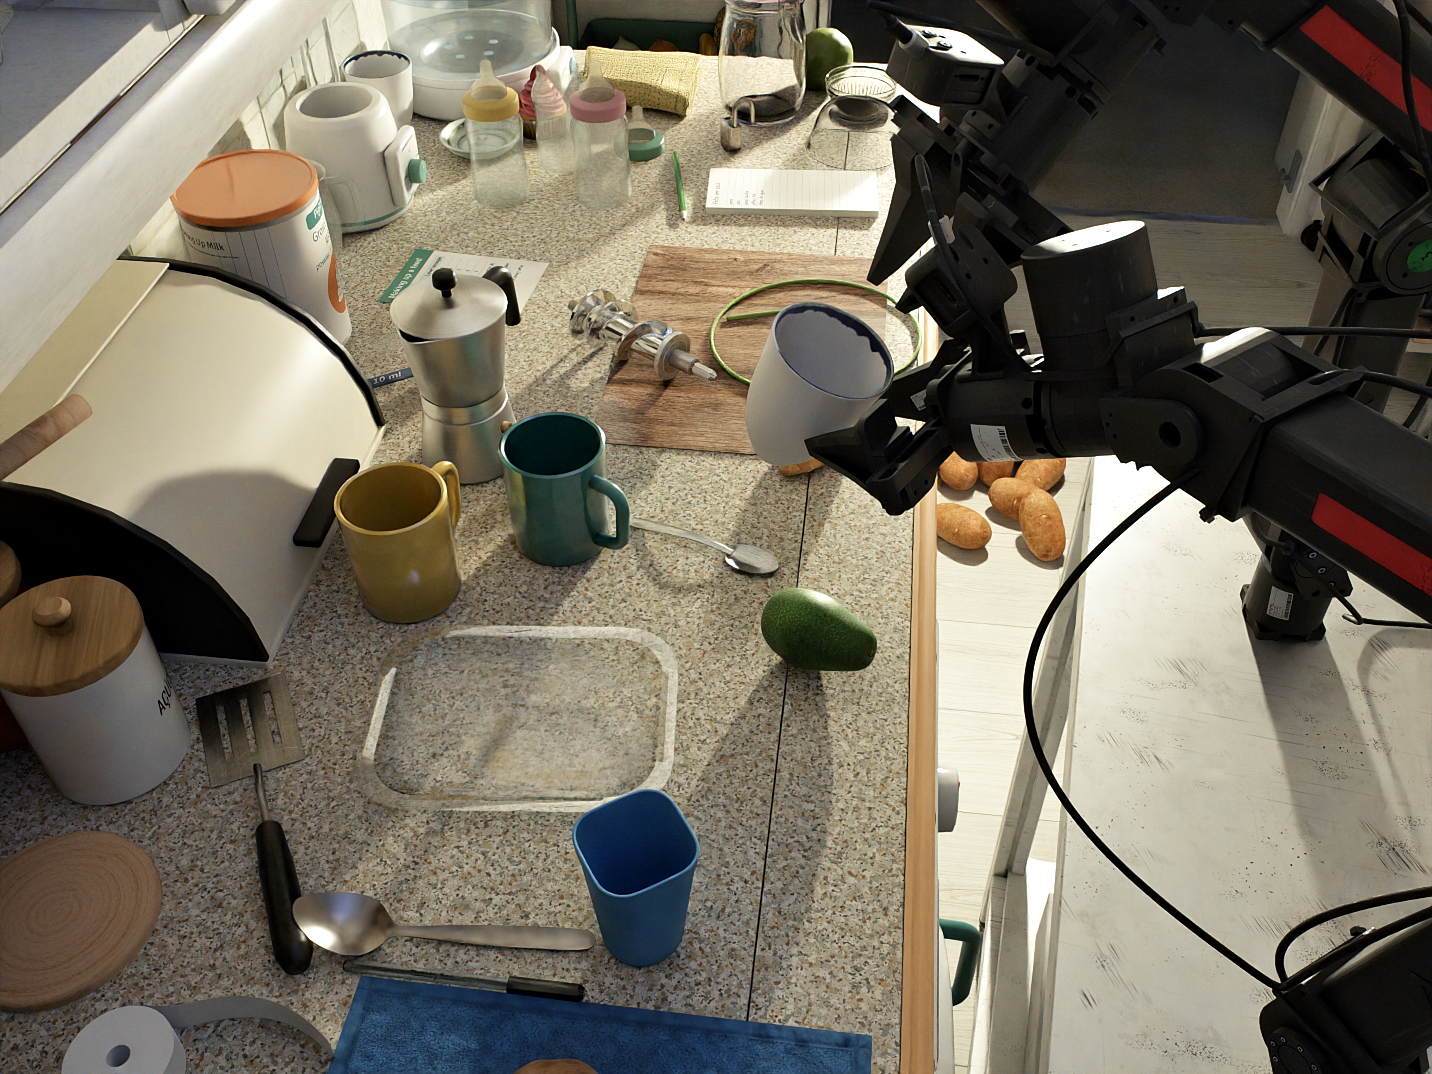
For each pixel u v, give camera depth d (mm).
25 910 826
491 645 997
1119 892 905
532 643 998
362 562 973
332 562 1064
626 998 789
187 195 1171
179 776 910
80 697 821
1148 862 923
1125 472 1229
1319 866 919
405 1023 773
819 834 872
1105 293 643
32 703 818
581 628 1009
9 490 884
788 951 811
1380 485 546
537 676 974
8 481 894
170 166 697
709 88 1699
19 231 580
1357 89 747
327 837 873
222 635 959
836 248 1411
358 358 1270
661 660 985
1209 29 4061
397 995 786
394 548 956
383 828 878
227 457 986
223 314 1064
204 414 993
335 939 812
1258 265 3072
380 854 863
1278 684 1040
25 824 883
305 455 1057
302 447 1056
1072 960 869
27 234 583
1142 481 1219
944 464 2480
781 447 815
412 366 1065
